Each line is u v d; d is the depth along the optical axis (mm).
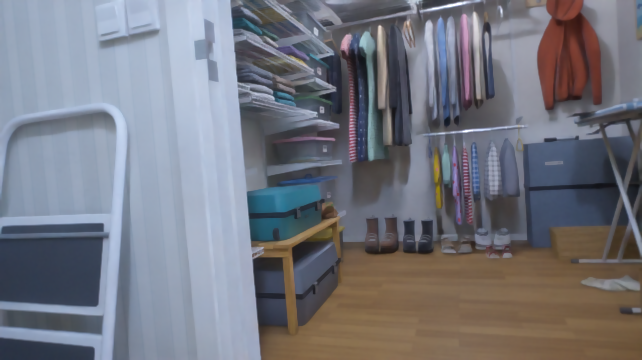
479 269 2488
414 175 3403
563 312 1766
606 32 2901
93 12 950
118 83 940
